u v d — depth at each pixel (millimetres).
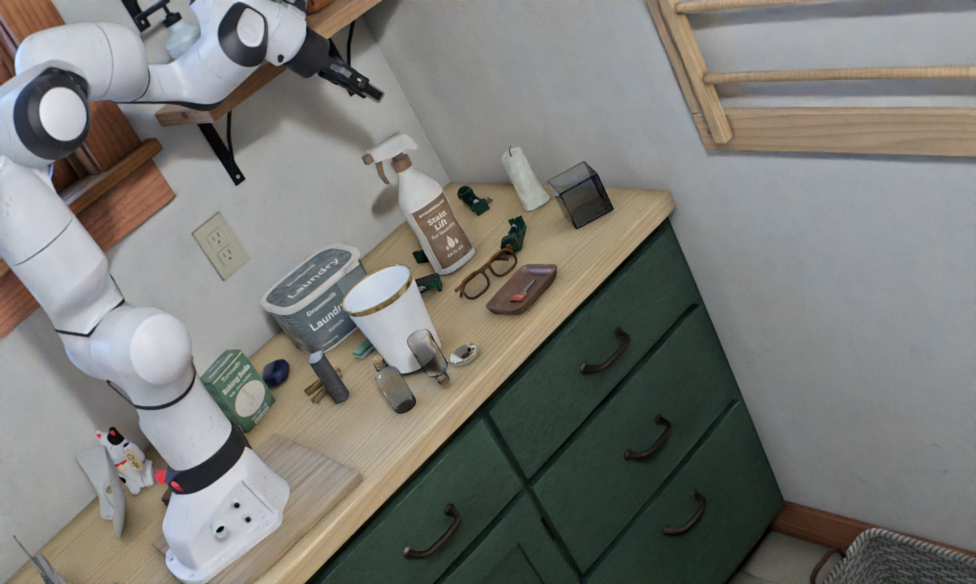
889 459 2067
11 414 1897
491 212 2206
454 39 2075
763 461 2299
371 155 1940
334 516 1633
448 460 1757
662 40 1701
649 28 1727
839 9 1462
